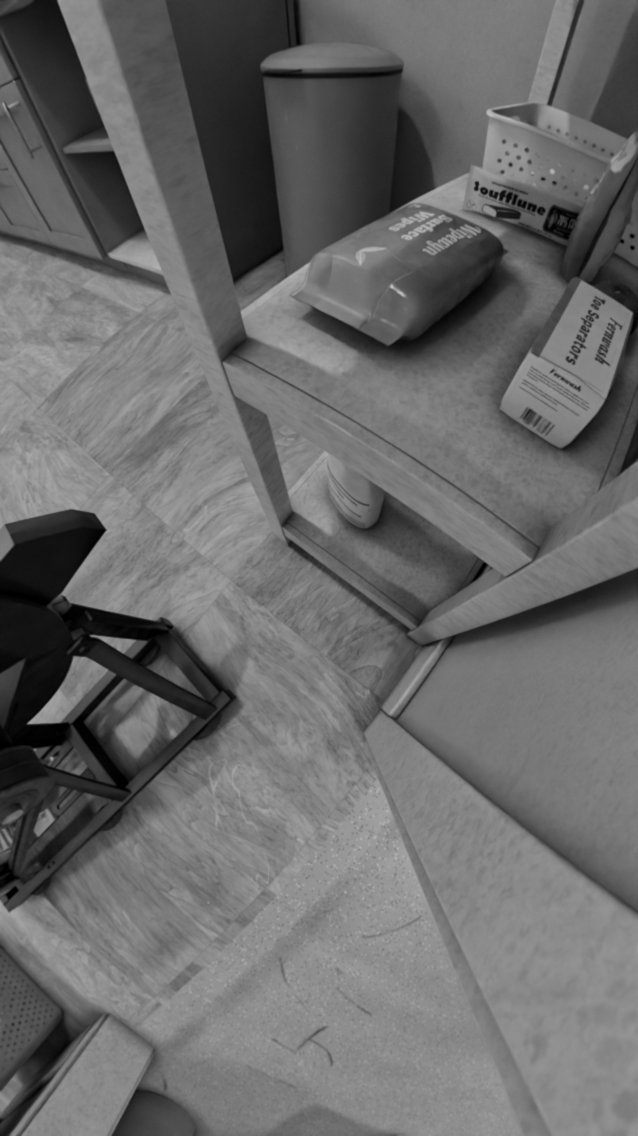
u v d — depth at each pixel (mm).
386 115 466
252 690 662
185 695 539
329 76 375
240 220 814
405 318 244
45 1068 346
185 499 770
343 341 280
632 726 122
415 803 240
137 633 576
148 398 854
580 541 176
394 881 555
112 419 841
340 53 350
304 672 669
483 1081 384
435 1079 397
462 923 110
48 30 305
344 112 442
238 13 345
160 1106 349
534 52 315
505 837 132
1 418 875
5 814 230
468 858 142
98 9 53
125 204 827
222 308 241
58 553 301
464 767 240
